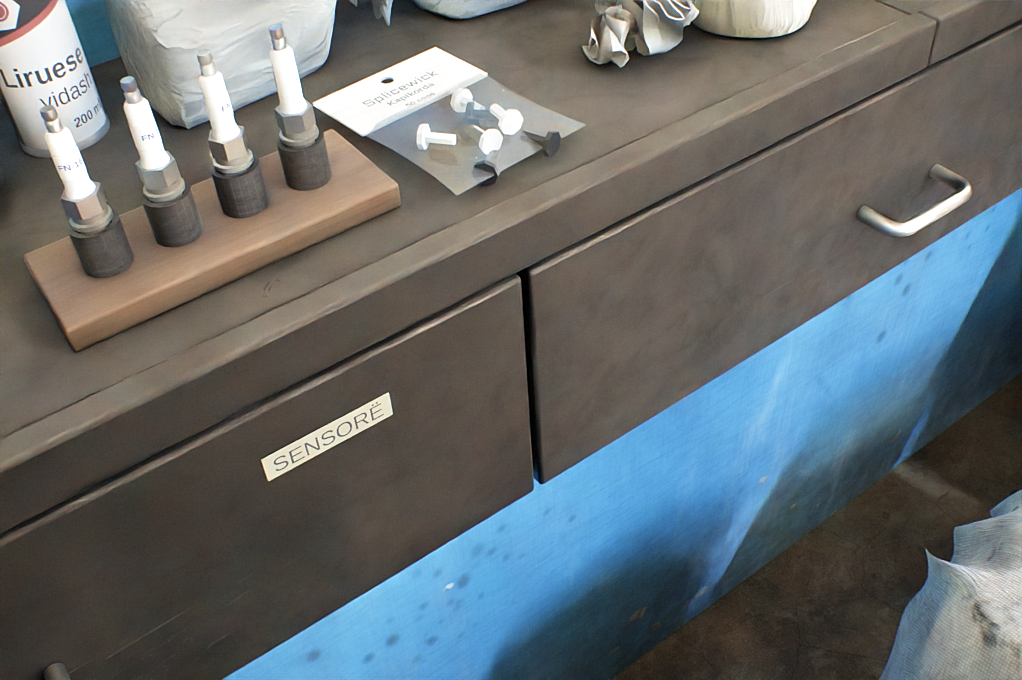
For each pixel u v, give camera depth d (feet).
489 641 4.565
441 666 4.427
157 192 1.477
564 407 1.959
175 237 1.521
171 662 1.674
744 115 1.794
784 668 5.653
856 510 6.418
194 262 1.502
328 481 1.662
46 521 1.358
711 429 4.726
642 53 1.947
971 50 2.160
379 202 1.619
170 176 1.472
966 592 3.356
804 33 2.020
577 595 4.841
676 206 1.821
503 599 4.427
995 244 5.601
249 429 1.491
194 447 1.446
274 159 1.698
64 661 1.522
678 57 1.973
